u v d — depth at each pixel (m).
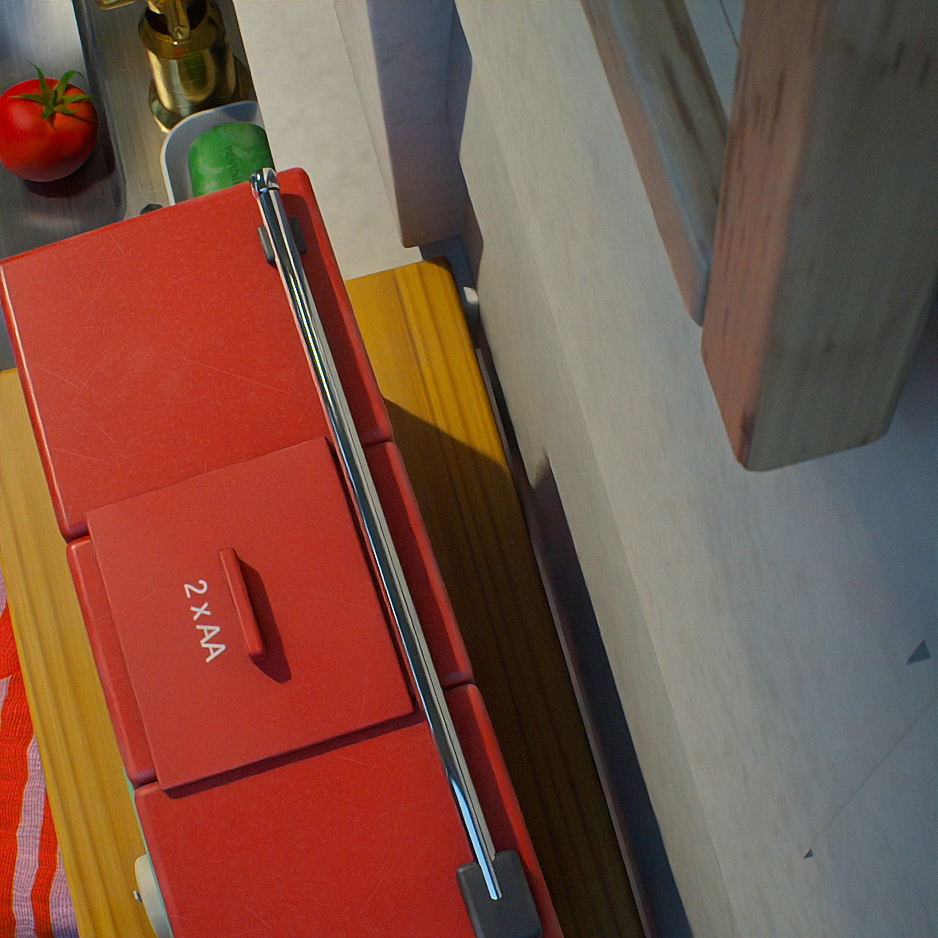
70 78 1.344
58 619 0.632
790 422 0.182
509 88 0.455
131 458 0.514
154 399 0.519
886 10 0.124
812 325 0.164
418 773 0.485
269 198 0.526
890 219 0.150
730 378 0.184
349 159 0.691
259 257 0.531
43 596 0.635
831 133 0.137
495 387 0.673
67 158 1.284
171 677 0.492
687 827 0.495
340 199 0.687
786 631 0.305
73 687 0.625
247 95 1.141
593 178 0.359
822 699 0.294
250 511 0.506
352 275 0.678
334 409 0.507
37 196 1.315
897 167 0.143
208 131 1.099
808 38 0.129
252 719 0.488
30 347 0.525
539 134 0.436
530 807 0.608
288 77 0.705
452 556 0.635
